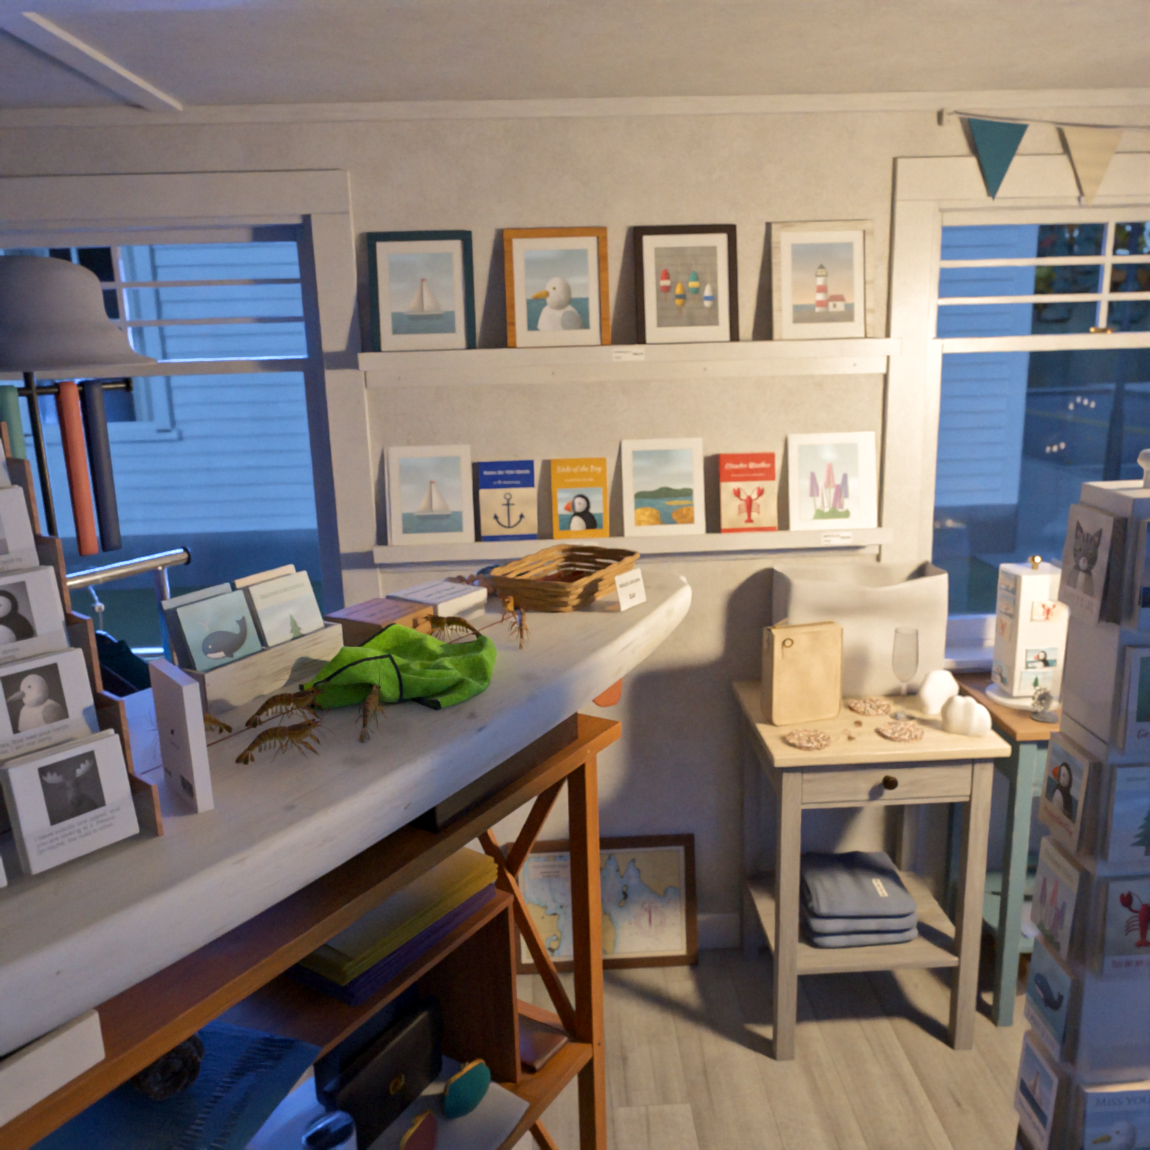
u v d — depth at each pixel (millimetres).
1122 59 2117
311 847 1037
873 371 2513
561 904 2784
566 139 2367
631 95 2325
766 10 1712
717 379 2515
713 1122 2254
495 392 2495
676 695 2706
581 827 1707
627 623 1678
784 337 2446
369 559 2560
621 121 2364
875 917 2451
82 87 2108
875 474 2566
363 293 2425
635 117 2363
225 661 1358
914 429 2550
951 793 2294
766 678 2391
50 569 1011
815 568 2603
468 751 1244
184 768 1067
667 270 2420
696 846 2814
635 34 1833
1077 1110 1509
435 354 2358
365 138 2345
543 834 2782
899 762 2269
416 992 1728
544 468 2545
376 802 1109
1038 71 2202
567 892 2783
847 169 2413
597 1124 1846
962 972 2401
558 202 2399
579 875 1732
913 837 2760
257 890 989
